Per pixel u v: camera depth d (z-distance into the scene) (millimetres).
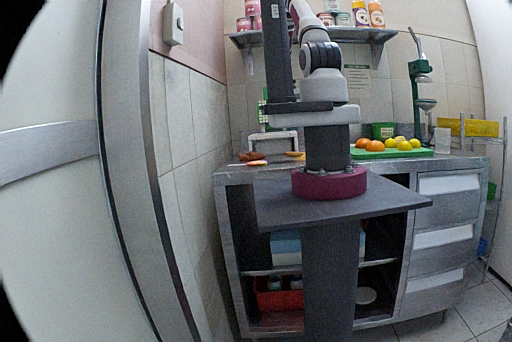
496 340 751
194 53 843
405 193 528
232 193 1046
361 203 498
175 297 592
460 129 1024
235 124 1429
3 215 217
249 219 1409
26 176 275
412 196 505
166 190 624
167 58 628
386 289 1178
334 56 511
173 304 599
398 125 1364
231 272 924
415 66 1059
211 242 958
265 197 592
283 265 999
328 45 511
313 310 636
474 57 1256
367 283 1257
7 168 228
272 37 467
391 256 961
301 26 544
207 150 996
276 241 979
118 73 470
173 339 634
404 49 1290
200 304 755
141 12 439
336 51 510
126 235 557
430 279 935
